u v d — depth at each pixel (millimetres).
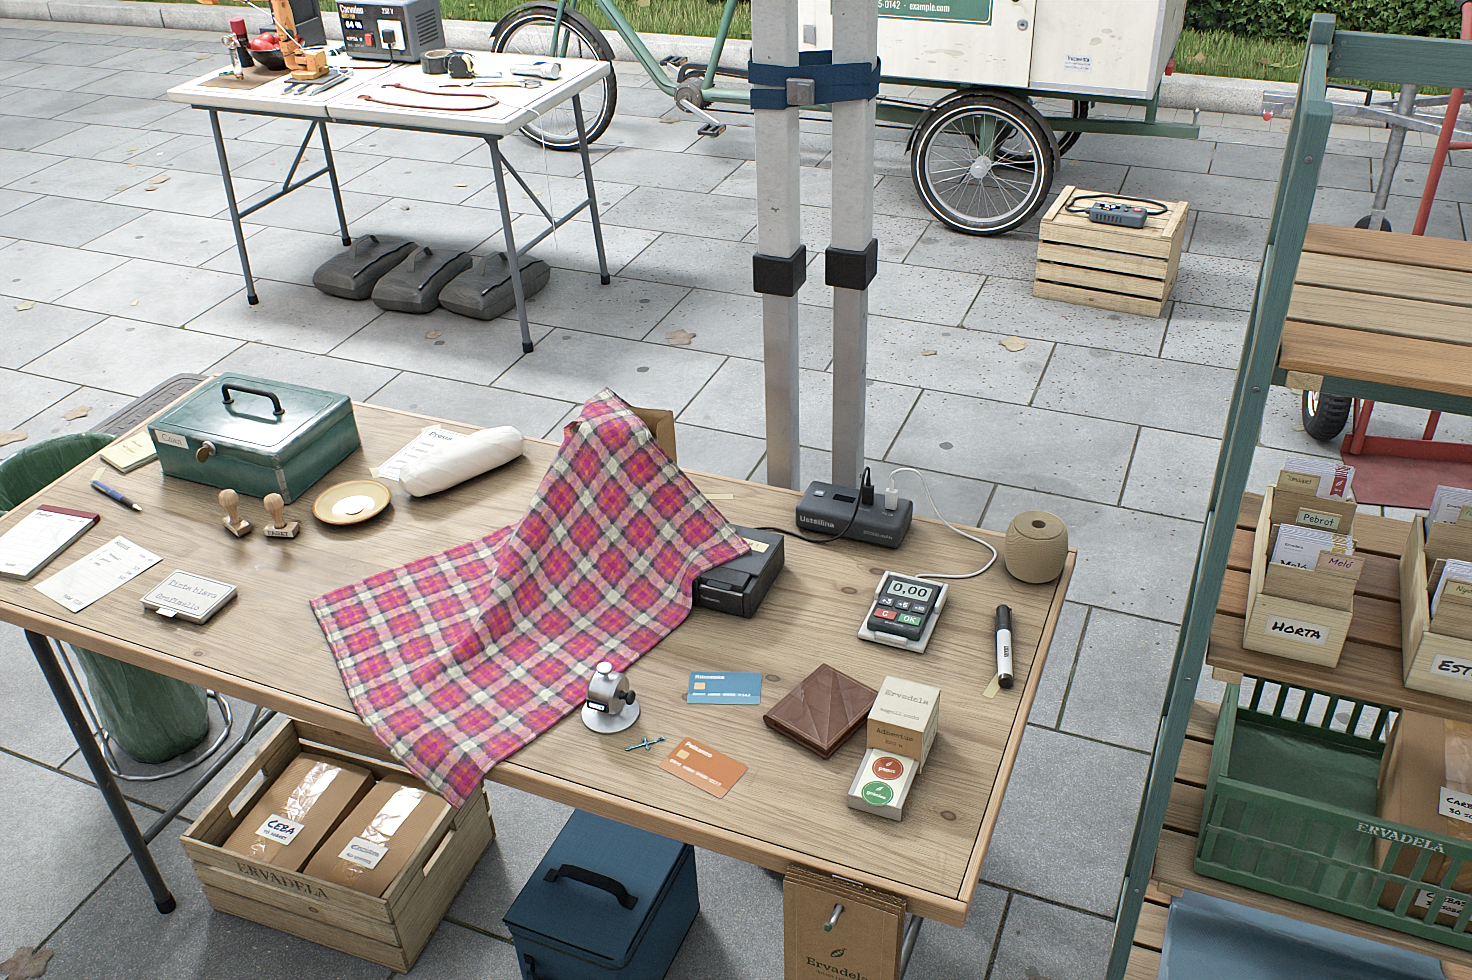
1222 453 1486
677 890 1929
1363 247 1271
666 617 1552
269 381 1927
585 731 1400
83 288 4276
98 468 1902
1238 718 1692
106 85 6449
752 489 1789
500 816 2250
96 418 3514
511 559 1558
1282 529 1268
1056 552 1556
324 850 2025
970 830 1263
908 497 3041
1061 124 4365
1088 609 2668
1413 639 1241
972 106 4086
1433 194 2697
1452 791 1414
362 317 3991
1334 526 1264
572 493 1591
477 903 2093
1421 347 1091
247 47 3768
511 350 3761
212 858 1986
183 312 4079
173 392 3617
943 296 3960
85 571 1682
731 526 1601
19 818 2280
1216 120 5297
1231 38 5942
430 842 1977
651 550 1595
